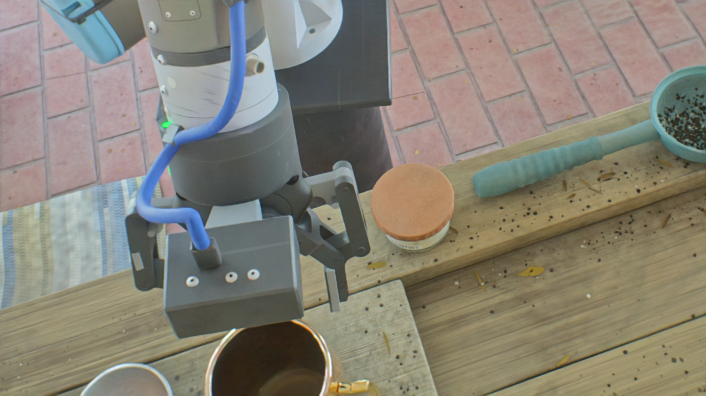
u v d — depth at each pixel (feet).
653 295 2.317
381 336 2.198
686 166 2.428
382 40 2.656
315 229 1.736
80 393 2.162
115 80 6.463
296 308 1.409
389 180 2.302
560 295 2.334
